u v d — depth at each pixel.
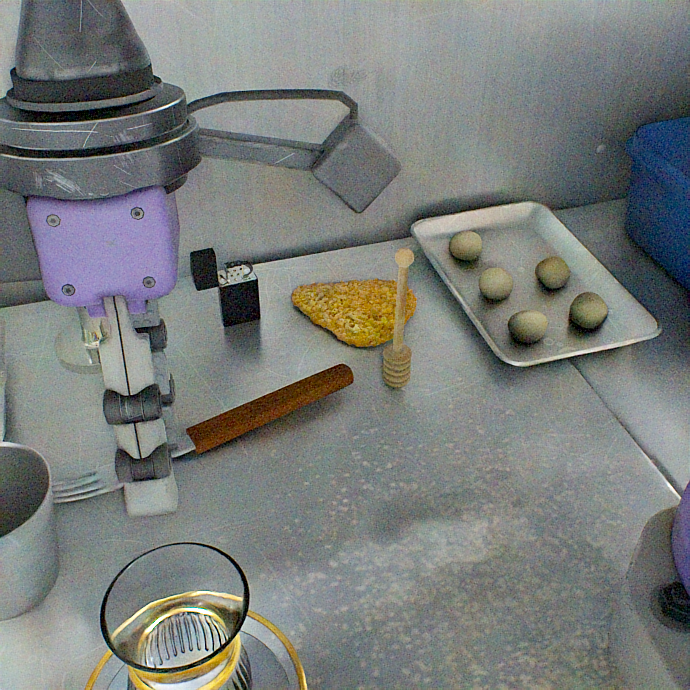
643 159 0.713
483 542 0.521
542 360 0.622
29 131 0.273
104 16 0.268
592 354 0.653
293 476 0.561
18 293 0.705
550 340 0.660
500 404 0.612
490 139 0.753
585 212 0.807
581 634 0.476
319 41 0.654
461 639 0.473
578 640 0.473
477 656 0.466
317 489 0.552
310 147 0.309
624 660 0.449
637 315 0.670
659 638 0.422
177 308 0.697
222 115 0.666
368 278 0.729
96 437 0.588
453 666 0.461
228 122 0.671
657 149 0.755
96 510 0.541
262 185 0.712
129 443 0.324
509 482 0.557
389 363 0.614
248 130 0.680
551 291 0.708
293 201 0.730
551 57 0.723
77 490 0.544
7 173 0.282
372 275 0.732
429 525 0.531
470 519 0.534
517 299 0.700
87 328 0.638
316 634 0.475
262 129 0.683
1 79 0.604
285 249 0.757
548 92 0.743
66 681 0.456
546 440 0.585
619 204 0.818
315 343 0.663
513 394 0.620
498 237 0.769
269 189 0.716
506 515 0.537
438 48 0.687
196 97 0.651
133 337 0.310
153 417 0.318
